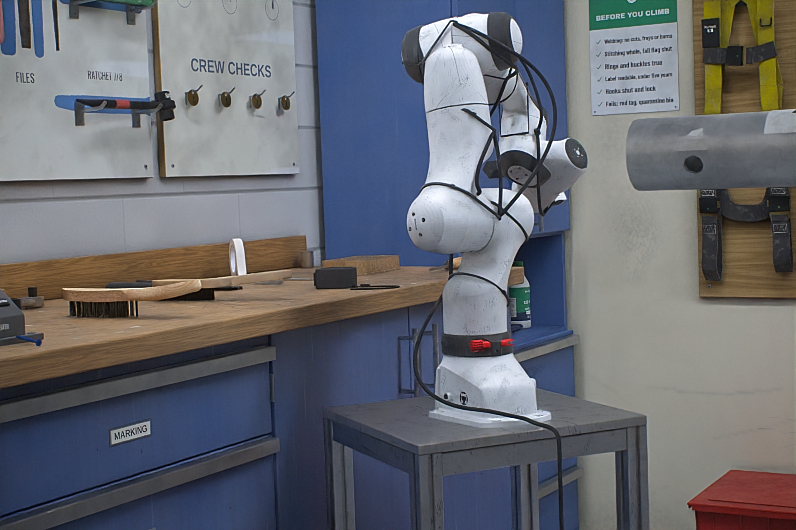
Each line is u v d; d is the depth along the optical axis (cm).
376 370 258.1
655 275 370.3
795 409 352.8
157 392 202.6
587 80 376.6
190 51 298.7
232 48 312.0
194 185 303.0
